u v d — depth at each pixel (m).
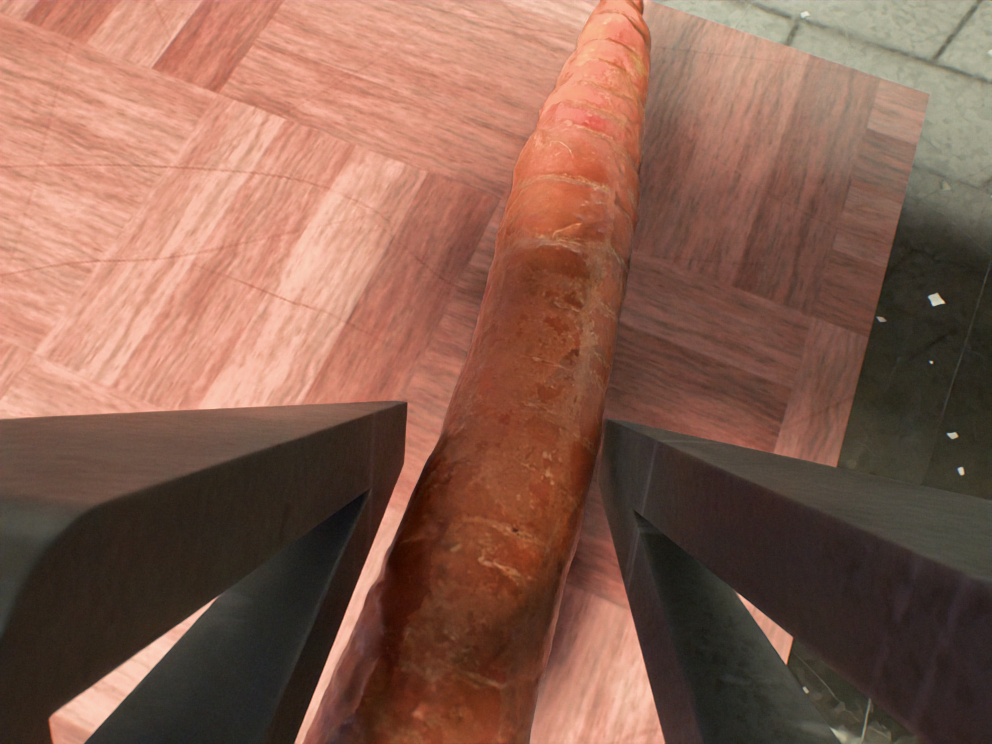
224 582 0.051
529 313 0.102
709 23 0.190
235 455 0.052
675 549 0.087
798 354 0.157
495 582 0.087
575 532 0.097
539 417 0.096
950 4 0.197
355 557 0.088
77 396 0.149
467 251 0.164
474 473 0.092
